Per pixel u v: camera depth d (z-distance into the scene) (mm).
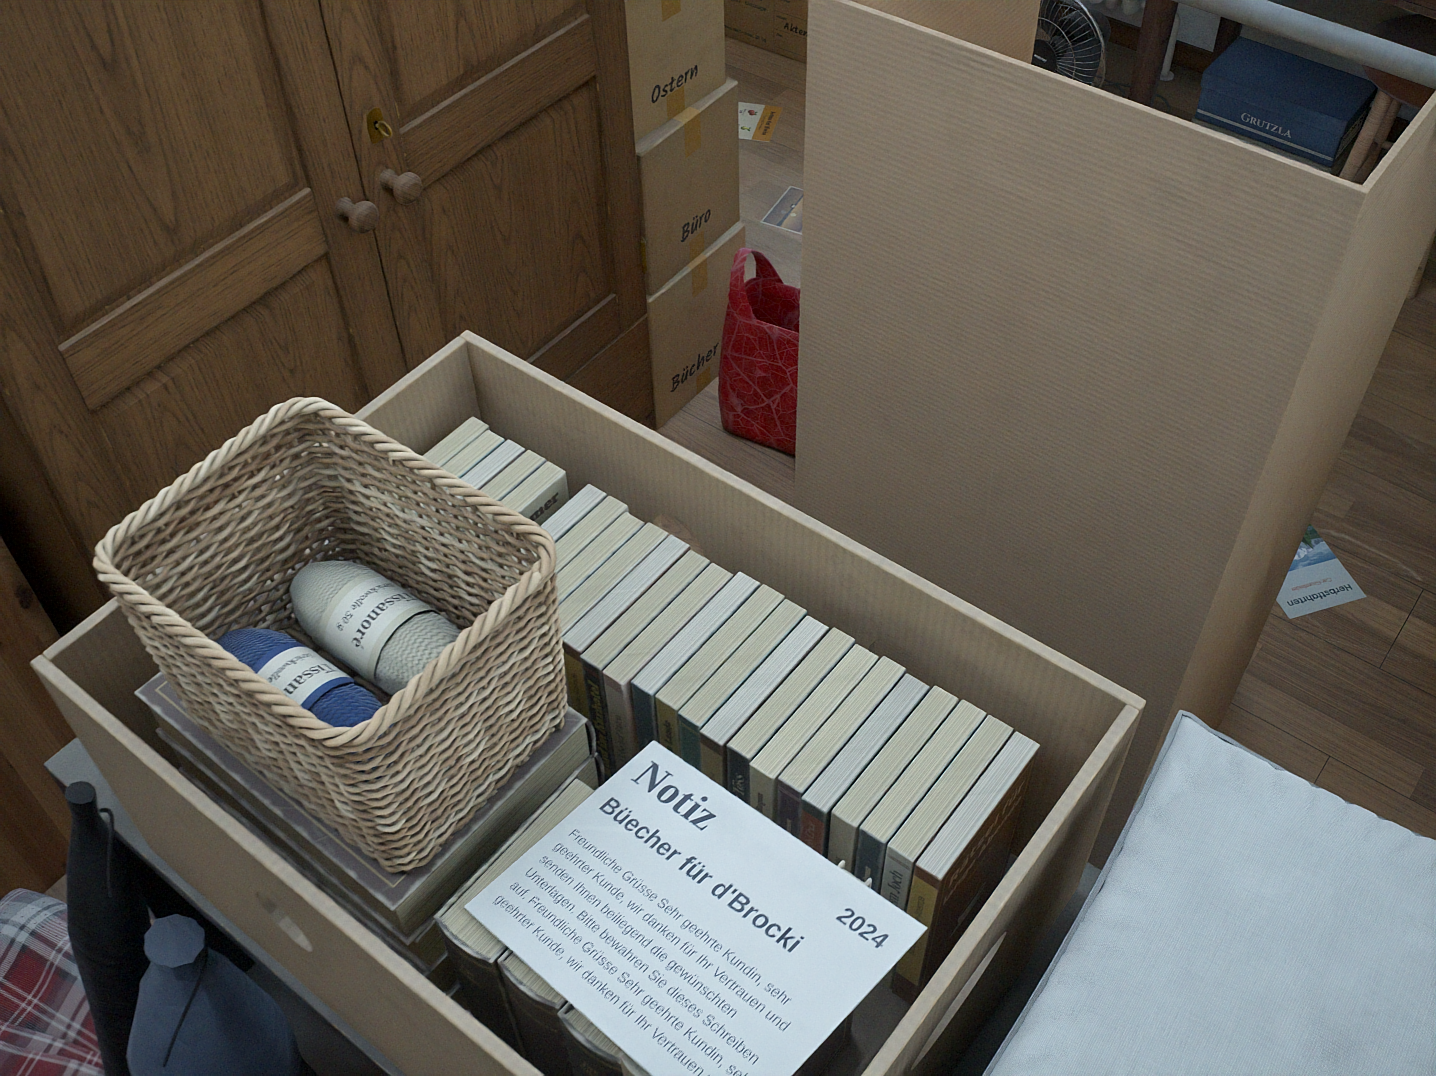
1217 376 1202
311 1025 1388
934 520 1568
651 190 2246
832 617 974
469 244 1919
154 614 745
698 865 785
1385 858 734
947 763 860
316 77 1571
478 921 790
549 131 1942
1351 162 2728
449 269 1909
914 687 897
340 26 1564
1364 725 2149
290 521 891
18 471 1581
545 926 773
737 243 2525
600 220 2142
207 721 847
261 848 778
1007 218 1241
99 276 1465
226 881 898
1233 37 3070
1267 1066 657
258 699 709
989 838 872
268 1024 1092
